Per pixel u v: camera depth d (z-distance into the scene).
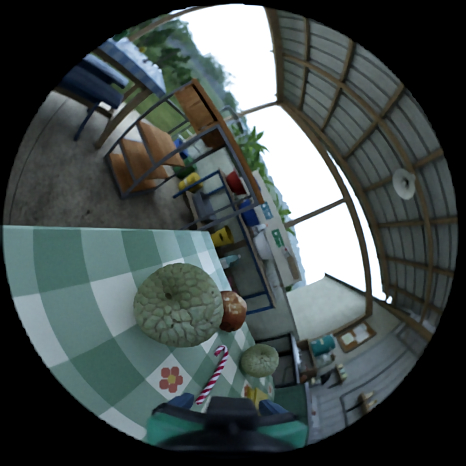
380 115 0.399
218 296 0.125
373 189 1.240
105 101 0.317
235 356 0.240
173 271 0.119
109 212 0.719
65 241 0.062
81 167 0.488
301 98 1.392
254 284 1.925
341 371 0.669
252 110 1.933
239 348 0.275
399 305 0.848
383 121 0.411
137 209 1.013
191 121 0.629
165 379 0.085
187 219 1.837
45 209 0.224
